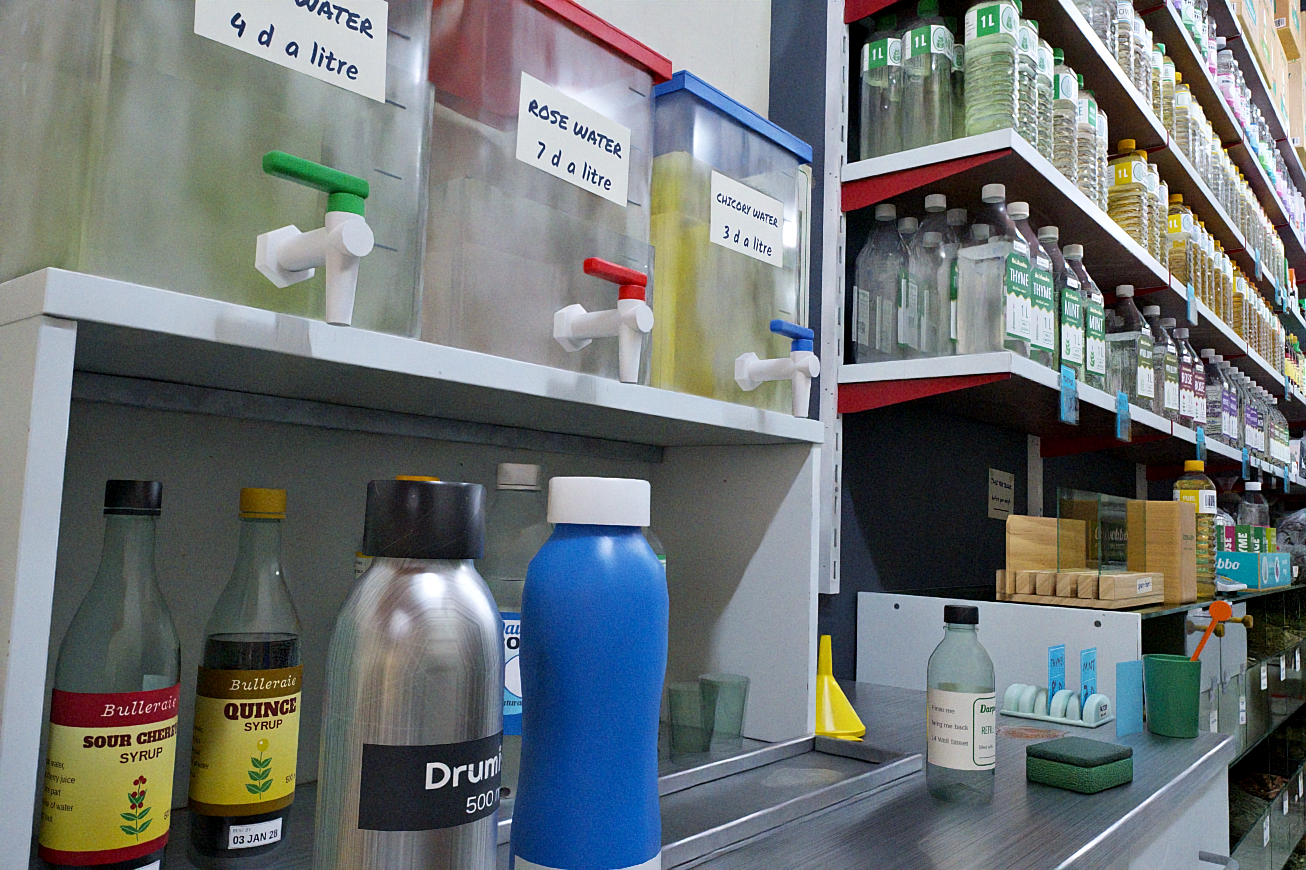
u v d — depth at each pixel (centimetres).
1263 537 239.4
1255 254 307.1
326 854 36.5
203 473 79.3
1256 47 313.1
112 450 74.0
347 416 87.3
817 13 161.0
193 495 78.6
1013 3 148.9
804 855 71.3
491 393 75.4
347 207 55.8
